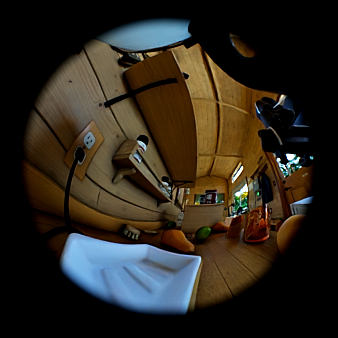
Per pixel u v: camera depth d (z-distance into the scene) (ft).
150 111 0.849
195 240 0.546
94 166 0.388
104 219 0.327
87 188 0.297
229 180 10.772
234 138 5.824
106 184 0.500
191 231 1.027
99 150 0.428
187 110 0.760
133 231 0.438
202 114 5.303
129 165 0.571
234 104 2.645
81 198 0.209
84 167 0.273
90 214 0.213
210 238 0.516
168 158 1.602
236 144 6.144
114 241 0.205
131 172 0.583
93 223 0.197
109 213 0.455
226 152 8.102
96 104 0.217
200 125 6.253
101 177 0.455
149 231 0.699
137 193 0.907
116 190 0.605
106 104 0.317
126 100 0.551
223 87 1.816
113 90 0.287
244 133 4.205
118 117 0.547
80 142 0.208
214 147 8.504
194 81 2.508
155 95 0.632
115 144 0.593
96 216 0.262
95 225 0.205
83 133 0.214
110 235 0.256
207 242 0.408
